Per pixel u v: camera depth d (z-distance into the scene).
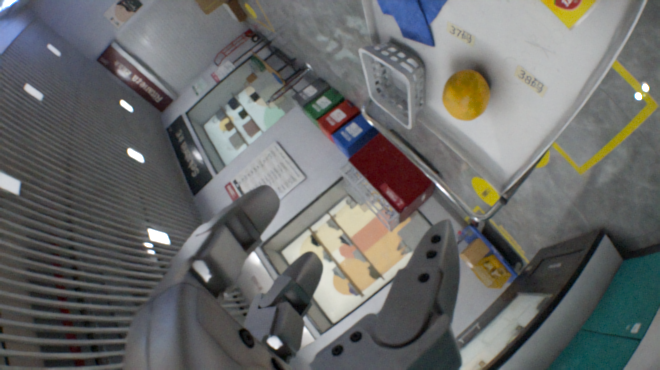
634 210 0.748
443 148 2.467
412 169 3.007
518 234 2.166
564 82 0.218
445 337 0.056
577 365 0.655
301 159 4.210
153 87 5.107
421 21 0.353
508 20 0.231
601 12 0.116
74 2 2.539
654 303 0.423
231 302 3.728
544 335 0.960
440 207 3.406
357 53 2.497
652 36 0.292
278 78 4.589
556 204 1.409
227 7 4.606
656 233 0.616
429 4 0.315
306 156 4.204
